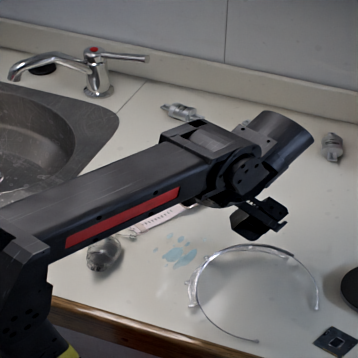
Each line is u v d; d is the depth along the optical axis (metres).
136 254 1.106
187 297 1.054
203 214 1.159
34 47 1.421
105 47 1.358
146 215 0.721
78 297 1.054
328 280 1.073
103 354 1.134
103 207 0.669
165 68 1.347
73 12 1.338
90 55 1.277
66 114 1.315
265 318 1.030
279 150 0.831
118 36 1.346
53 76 1.390
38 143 1.407
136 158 0.730
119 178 0.702
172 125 1.297
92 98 1.347
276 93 1.303
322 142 1.245
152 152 0.741
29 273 0.616
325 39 1.199
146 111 1.323
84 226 0.660
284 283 1.069
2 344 0.657
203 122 0.799
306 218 1.152
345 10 1.145
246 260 1.098
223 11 1.225
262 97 1.322
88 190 0.683
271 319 1.028
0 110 1.396
